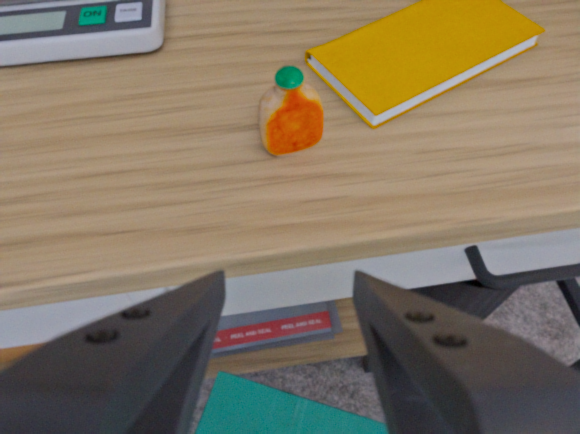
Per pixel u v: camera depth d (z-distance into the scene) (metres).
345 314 0.861
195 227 0.316
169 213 0.323
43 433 0.068
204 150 0.353
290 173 0.338
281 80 0.296
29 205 0.330
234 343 0.823
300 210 0.321
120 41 0.397
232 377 0.408
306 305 0.843
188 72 0.400
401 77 0.366
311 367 1.010
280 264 0.318
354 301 0.143
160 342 0.091
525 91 0.375
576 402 0.069
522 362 0.079
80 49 0.399
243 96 0.382
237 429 0.386
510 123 0.357
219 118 0.370
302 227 0.313
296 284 0.407
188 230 0.315
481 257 0.388
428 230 0.310
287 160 0.345
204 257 0.303
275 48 0.414
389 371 0.116
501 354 0.082
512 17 0.402
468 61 0.373
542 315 1.055
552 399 0.069
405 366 0.099
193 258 0.303
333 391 0.982
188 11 0.447
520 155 0.340
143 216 0.322
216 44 0.419
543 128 0.353
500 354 0.082
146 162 0.348
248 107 0.375
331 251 0.313
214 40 0.422
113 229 0.317
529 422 0.067
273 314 0.838
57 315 0.392
